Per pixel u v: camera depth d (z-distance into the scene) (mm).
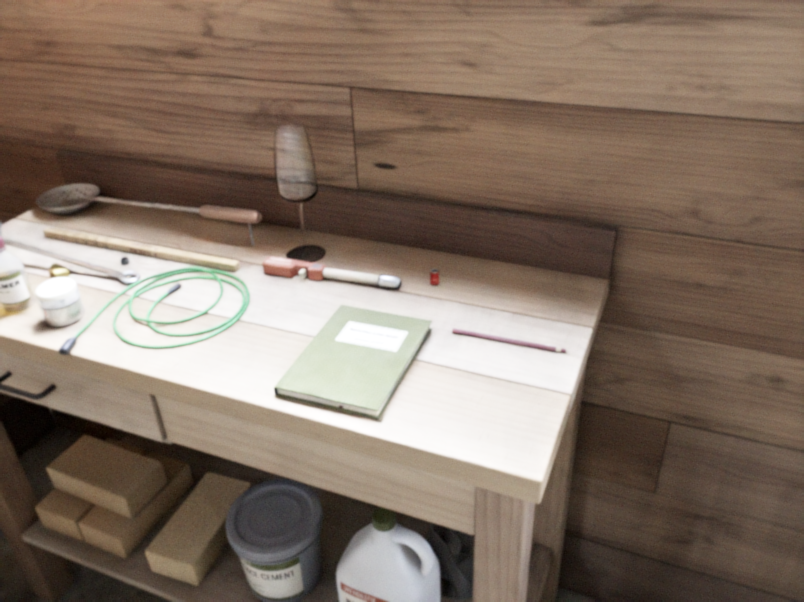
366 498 991
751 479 1289
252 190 1377
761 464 1264
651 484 1387
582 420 1374
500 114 1125
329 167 1307
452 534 1444
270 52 1230
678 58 980
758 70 949
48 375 1144
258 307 1145
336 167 1301
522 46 1055
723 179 1041
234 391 966
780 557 1356
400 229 1286
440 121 1172
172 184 1454
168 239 1366
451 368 993
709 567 1441
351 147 1266
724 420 1250
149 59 1341
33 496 1553
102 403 1122
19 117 1567
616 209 1129
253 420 963
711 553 1420
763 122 981
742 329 1147
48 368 1133
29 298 1162
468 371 984
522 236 1194
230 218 1306
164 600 1671
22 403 2075
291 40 1202
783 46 924
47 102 1509
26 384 1187
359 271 1230
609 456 1393
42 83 1486
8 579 1738
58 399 1170
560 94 1069
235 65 1272
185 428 1081
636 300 1196
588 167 1112
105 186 1536
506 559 931
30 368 1155
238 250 1315
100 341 1081
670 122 1029
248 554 1271
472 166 1191
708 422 1265
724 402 1231
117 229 1413
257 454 1041
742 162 1018
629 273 1175
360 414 913
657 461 1353
